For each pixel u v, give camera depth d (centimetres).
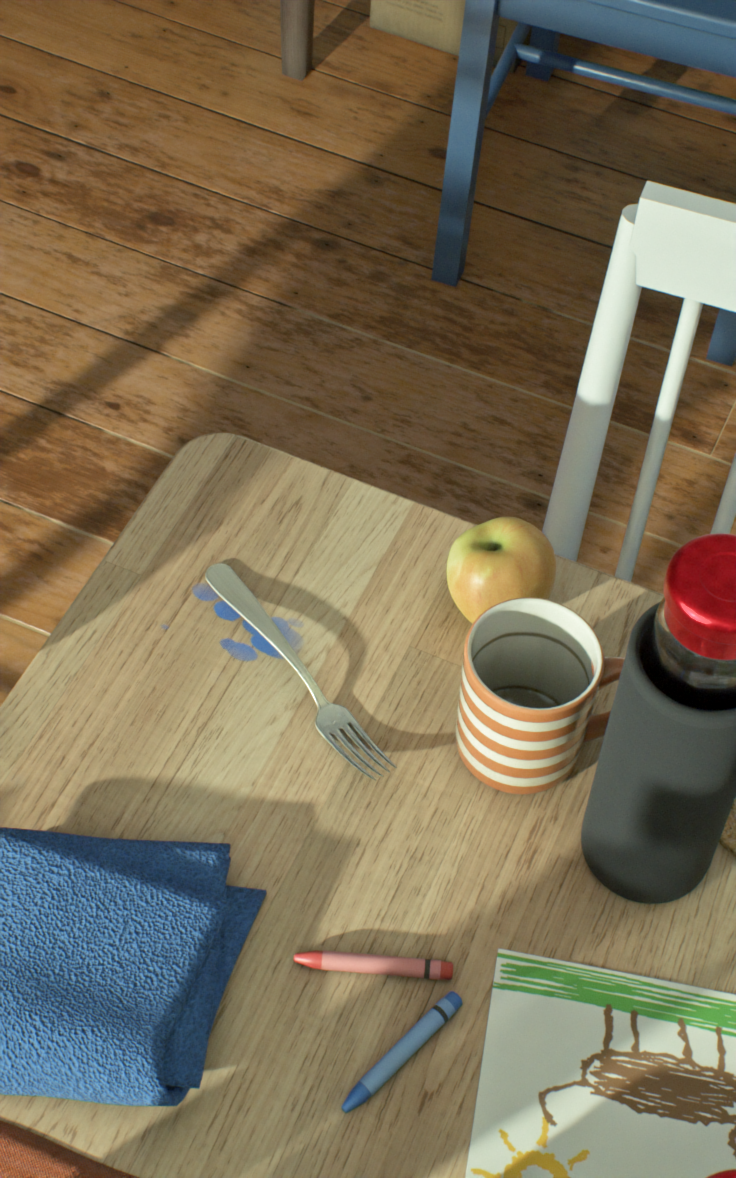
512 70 274.7
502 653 116.4
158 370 237.3
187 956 105.7
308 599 123.9
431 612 123.8
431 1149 102.5
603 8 215.7
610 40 218.5
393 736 117.9
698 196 130.1
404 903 111.1
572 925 110.8
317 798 115.0
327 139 264.9
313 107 268.8
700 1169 102.6
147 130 264.1
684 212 129.5
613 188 261.8
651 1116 104.1
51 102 266.4
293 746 117.1
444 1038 106.3
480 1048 106.0
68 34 275.2
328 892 111.2
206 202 256.1
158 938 106.3
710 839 107.2
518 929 110.4
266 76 272.3
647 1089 105.0
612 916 111.3
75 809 113.8
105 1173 100.9
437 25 274.5
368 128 266.8
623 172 263.9
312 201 257.3
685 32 214.4
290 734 117.6
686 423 236.4
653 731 98.5
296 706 118.9
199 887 109.0
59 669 119.7
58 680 119.2
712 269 132.3
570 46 279.6
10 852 109.3
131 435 230.7
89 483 225.9
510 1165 102.1
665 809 103.1
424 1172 101.8
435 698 119.8
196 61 273.4
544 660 116.9
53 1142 101.8
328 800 114.9
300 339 241.8
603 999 108.0
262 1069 104.7
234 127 265.4
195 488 129.1
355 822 114.1
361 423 233.8
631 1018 107.4
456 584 119.5
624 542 152.0
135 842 110.5
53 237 250.5
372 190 259.2
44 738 116.6
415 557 126.5
